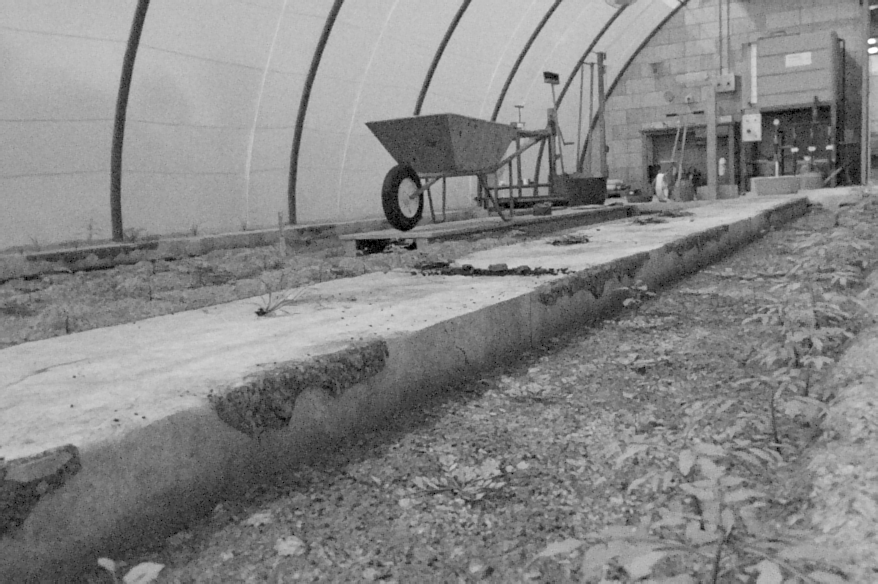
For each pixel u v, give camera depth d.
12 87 3.976
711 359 1.353
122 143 4.593
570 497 0.809
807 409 0.815
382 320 1.297
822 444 0.831
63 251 4.128
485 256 2.441
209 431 0.829
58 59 4.123
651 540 0.533
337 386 1.013
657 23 10.600
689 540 0.709
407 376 1.173
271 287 2.645
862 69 9.536
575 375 1.303
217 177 5.358
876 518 0.640
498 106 8.509
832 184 9.044
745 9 10.116
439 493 0.825
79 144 4.413
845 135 9.760
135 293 2.992
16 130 4.073
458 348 1.308
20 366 1.076
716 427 0.996
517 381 1.296
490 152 4.798
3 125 4.005
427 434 1.028
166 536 0.771
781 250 3.101
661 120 10.822
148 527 0.762
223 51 5.009
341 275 3.038
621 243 2.643
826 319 1.643
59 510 0.678
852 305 1.782
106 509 0.720
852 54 9.602
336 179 6.512
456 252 3.826
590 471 0.879
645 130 10.508
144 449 0.757
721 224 3.355
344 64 6.076
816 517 0.671
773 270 2.555
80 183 4.478
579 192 7.022
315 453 0.985
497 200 7.799
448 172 4.548
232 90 5.222
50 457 0.672
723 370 1.288
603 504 0.788
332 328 1.245
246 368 0.981
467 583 0.639
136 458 0.750
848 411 0.901
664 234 2.960
